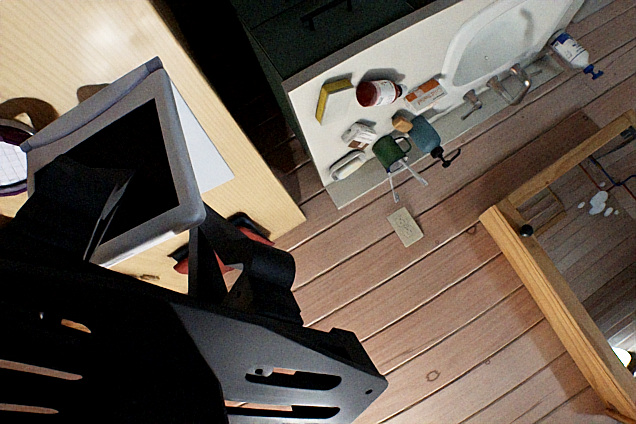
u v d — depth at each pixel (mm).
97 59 294
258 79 1297
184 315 62
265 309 100
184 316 62
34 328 53
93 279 53
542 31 896
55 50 261
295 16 683
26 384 56
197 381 69
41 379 58
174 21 866
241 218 781
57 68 276
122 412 51
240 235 142
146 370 63
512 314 890
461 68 960
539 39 914
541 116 1040
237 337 69
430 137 954
